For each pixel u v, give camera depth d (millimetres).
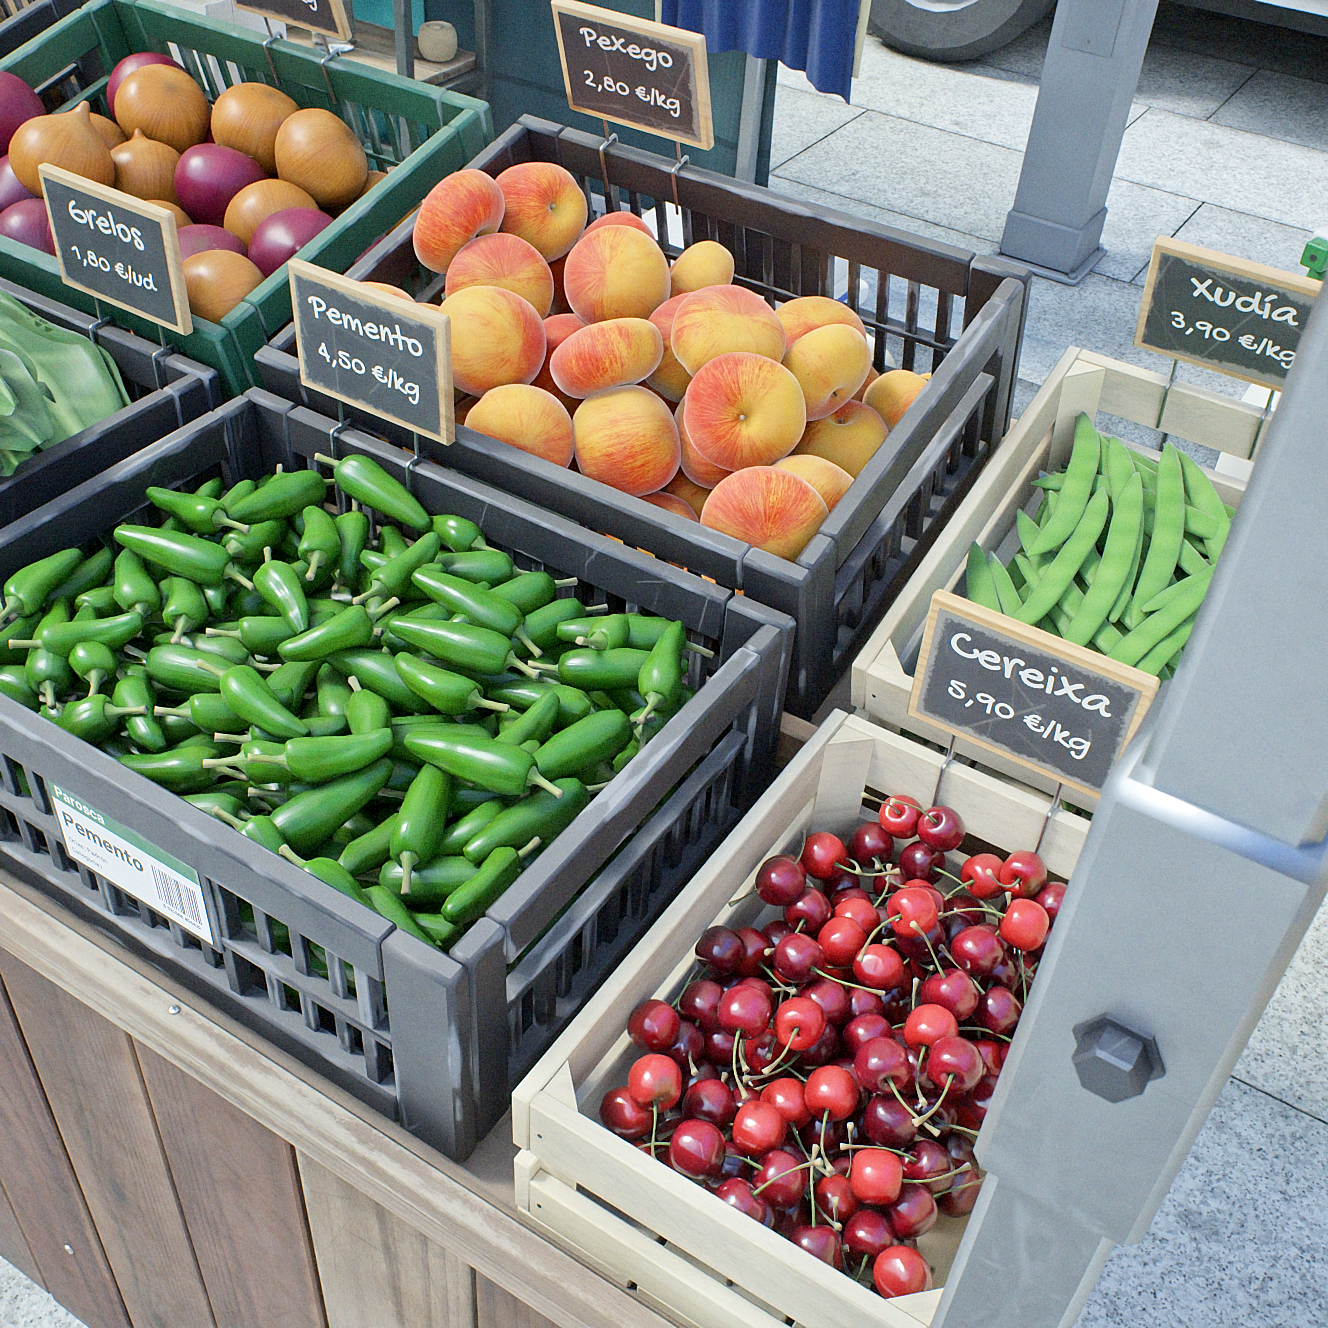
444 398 849
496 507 870
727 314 905
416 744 721
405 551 836
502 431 899
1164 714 239
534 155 1092
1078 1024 280
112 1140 1006
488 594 816
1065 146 2968
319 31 1126
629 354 905
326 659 791
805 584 794
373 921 630
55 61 1214
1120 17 2782
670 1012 689
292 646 774
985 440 1010
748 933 751
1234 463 1049
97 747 754
